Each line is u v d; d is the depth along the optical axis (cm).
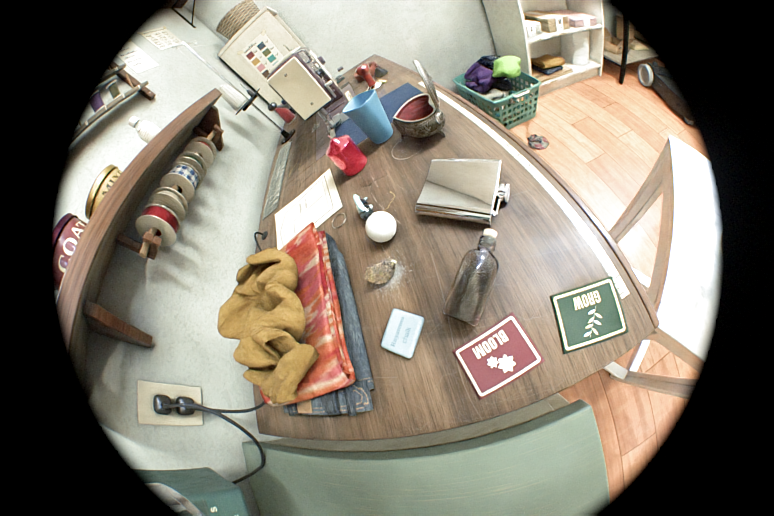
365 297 28.3
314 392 20.3
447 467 12.5
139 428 11.6
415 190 31.3
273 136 85.6
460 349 20.0
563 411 11.3
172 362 22.6
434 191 26.8
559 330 15.9
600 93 86.2
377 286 28.0
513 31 76.7
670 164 15.5
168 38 31.0
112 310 16.1
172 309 26.8
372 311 26.9
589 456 7.5
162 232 24.3
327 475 16.2
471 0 75.5
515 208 22.8
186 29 39.9
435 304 23.4
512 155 25.4
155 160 21.6
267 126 83.8
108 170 13.5
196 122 36.7
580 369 13.5
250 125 71.4
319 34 85.2
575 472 7.4
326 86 40.3
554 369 14.8
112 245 16.5
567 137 92.6
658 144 56.6
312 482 16.4
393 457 15.2
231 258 44.5
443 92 39.0
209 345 30.6
